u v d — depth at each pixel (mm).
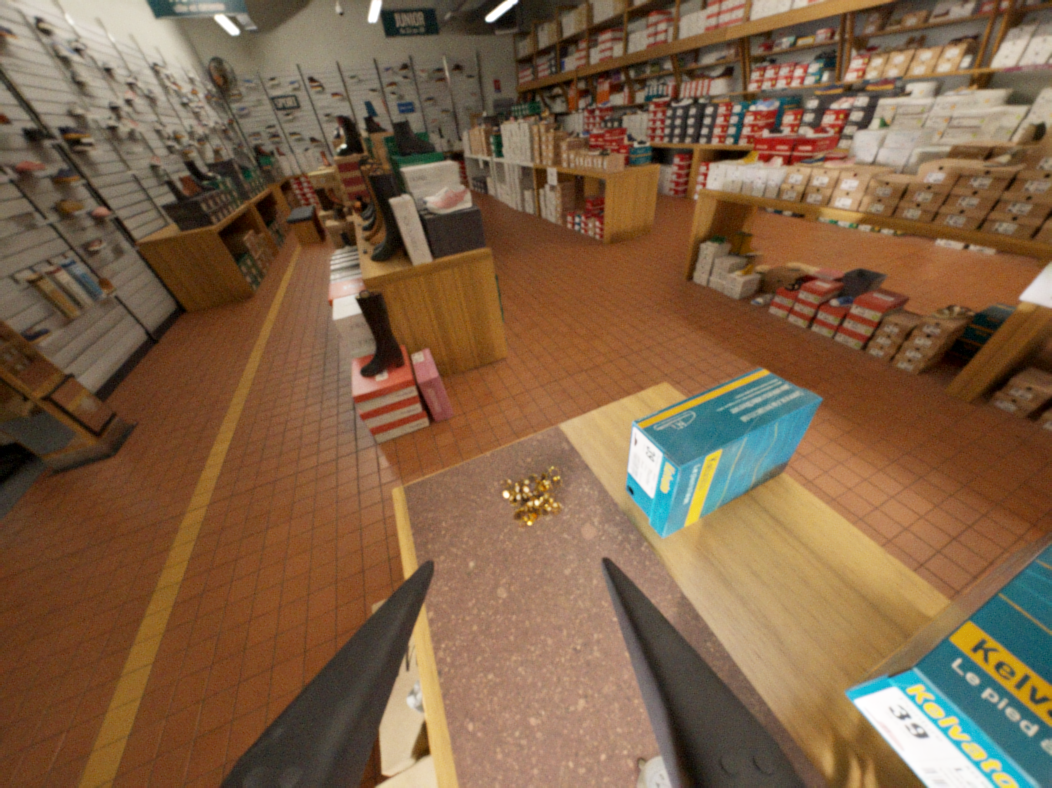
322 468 1896
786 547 584
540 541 633
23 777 1012
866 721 414
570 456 781
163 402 2565
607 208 4145
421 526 680
